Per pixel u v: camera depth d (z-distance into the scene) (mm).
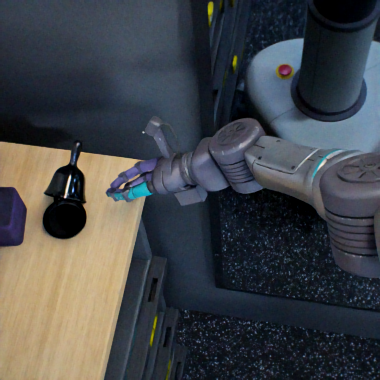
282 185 746
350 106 972
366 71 902
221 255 1508
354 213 598
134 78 1034
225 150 799
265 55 910
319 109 991
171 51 965
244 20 860
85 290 958
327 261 1436
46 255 982
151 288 1320
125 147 1214
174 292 1817
